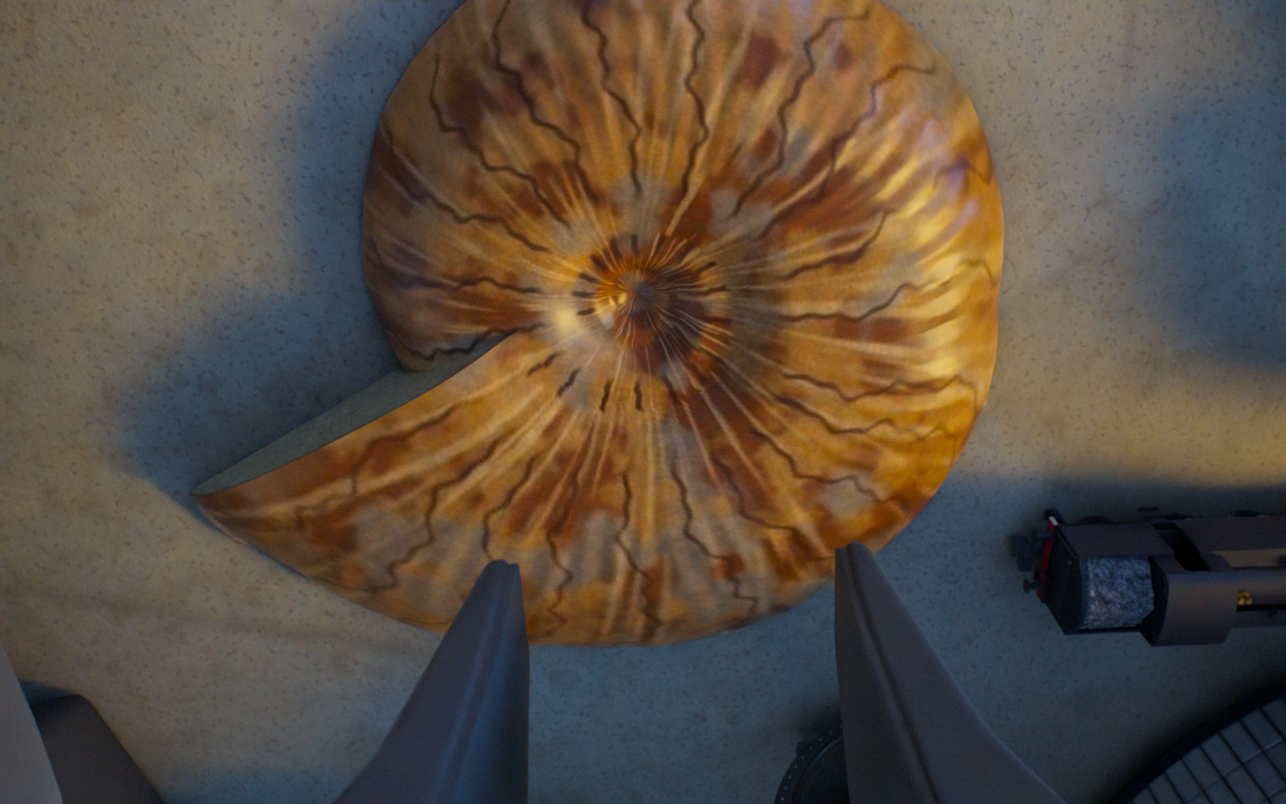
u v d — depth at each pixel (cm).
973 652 26.0
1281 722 25.5
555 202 18.9
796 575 23.0
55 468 22.0
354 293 21.0
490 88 18.4
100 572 23.1
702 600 22.9
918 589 25.1
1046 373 23.0
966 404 21.9
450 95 18.6
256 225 20.4
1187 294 22.5
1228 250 22.2
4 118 19.3
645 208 19.1
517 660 11.1
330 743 25.5
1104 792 28.2
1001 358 22.8
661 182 18.8
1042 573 24.0
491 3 18.5
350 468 20.7
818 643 25.5
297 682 24.7
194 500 22.6
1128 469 24.2
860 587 10.6
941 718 9.0
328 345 21.4
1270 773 24.8
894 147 19.1
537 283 19.6
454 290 19.6
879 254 19.6
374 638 24.4
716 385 20.7
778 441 20.9
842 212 19.2
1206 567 23.2
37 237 20.1
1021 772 8.4
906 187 19.3
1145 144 21.2
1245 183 21.7
